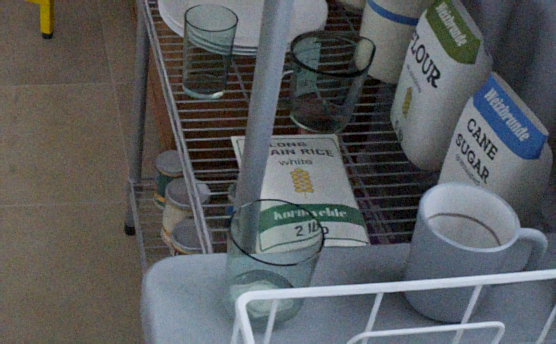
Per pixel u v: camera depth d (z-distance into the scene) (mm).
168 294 827
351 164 1188
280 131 1917
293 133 1921
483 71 1075
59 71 2445
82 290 1813
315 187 1078
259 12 1466
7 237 1941
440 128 1128
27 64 2476
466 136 1029
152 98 2206
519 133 959
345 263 849
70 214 1994
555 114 1202
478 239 795
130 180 1852
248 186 899
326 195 1065
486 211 780
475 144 1011
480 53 1061
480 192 779
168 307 814
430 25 1143
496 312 788
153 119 2262
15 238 1938
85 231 1949
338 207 1048
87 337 1715
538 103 1247
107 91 2364
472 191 782
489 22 1386
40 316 1761
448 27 1115
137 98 1731
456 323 781
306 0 1478
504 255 728
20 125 2257
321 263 850
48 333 1726
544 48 1226
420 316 791
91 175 2097
